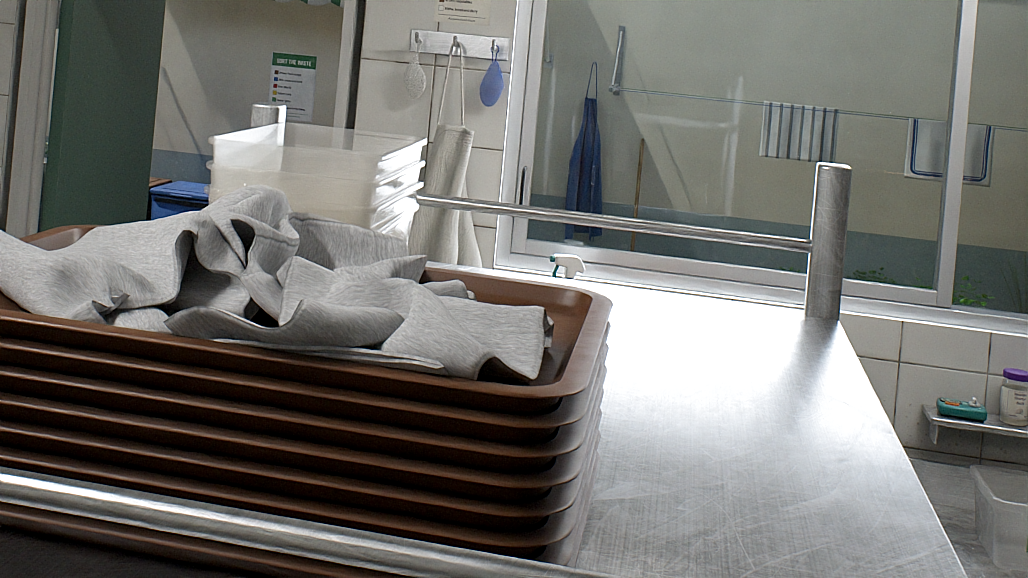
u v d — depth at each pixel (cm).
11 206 377.2
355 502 73.1
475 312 82.7
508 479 70.3
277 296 82.9
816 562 83.9
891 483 100.6
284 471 73.0
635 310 154.5
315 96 851.3
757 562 83.0
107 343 76.3
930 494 322.0
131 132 451.9
